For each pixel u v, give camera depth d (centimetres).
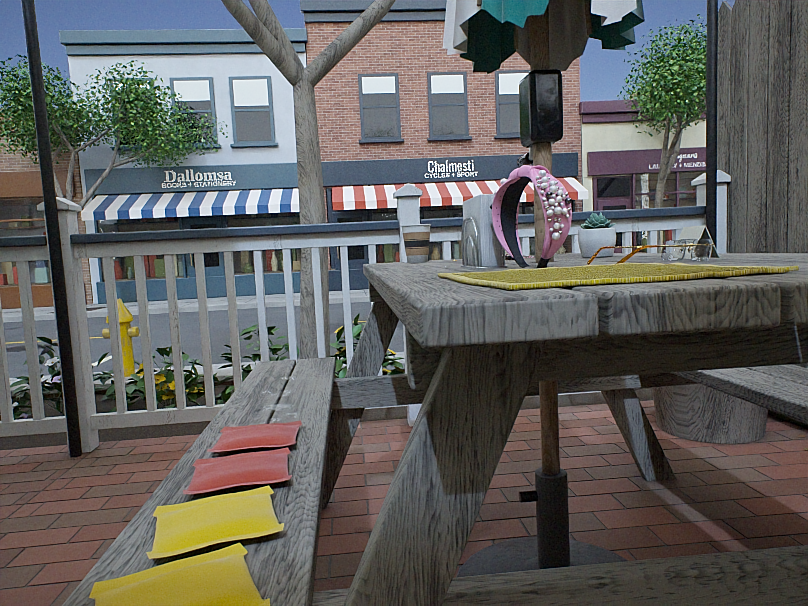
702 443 221.9
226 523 71.7
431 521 59.4
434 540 59.6
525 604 65.0
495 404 59.0
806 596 68.1
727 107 261.9
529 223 259.6
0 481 219.4
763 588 67.5
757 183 245.7
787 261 75.7
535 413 270.5
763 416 222.3
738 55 253.2
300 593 59.9
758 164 244.5
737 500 173.3
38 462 238.8
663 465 189.8
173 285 248.0
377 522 61.3
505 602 64.8
